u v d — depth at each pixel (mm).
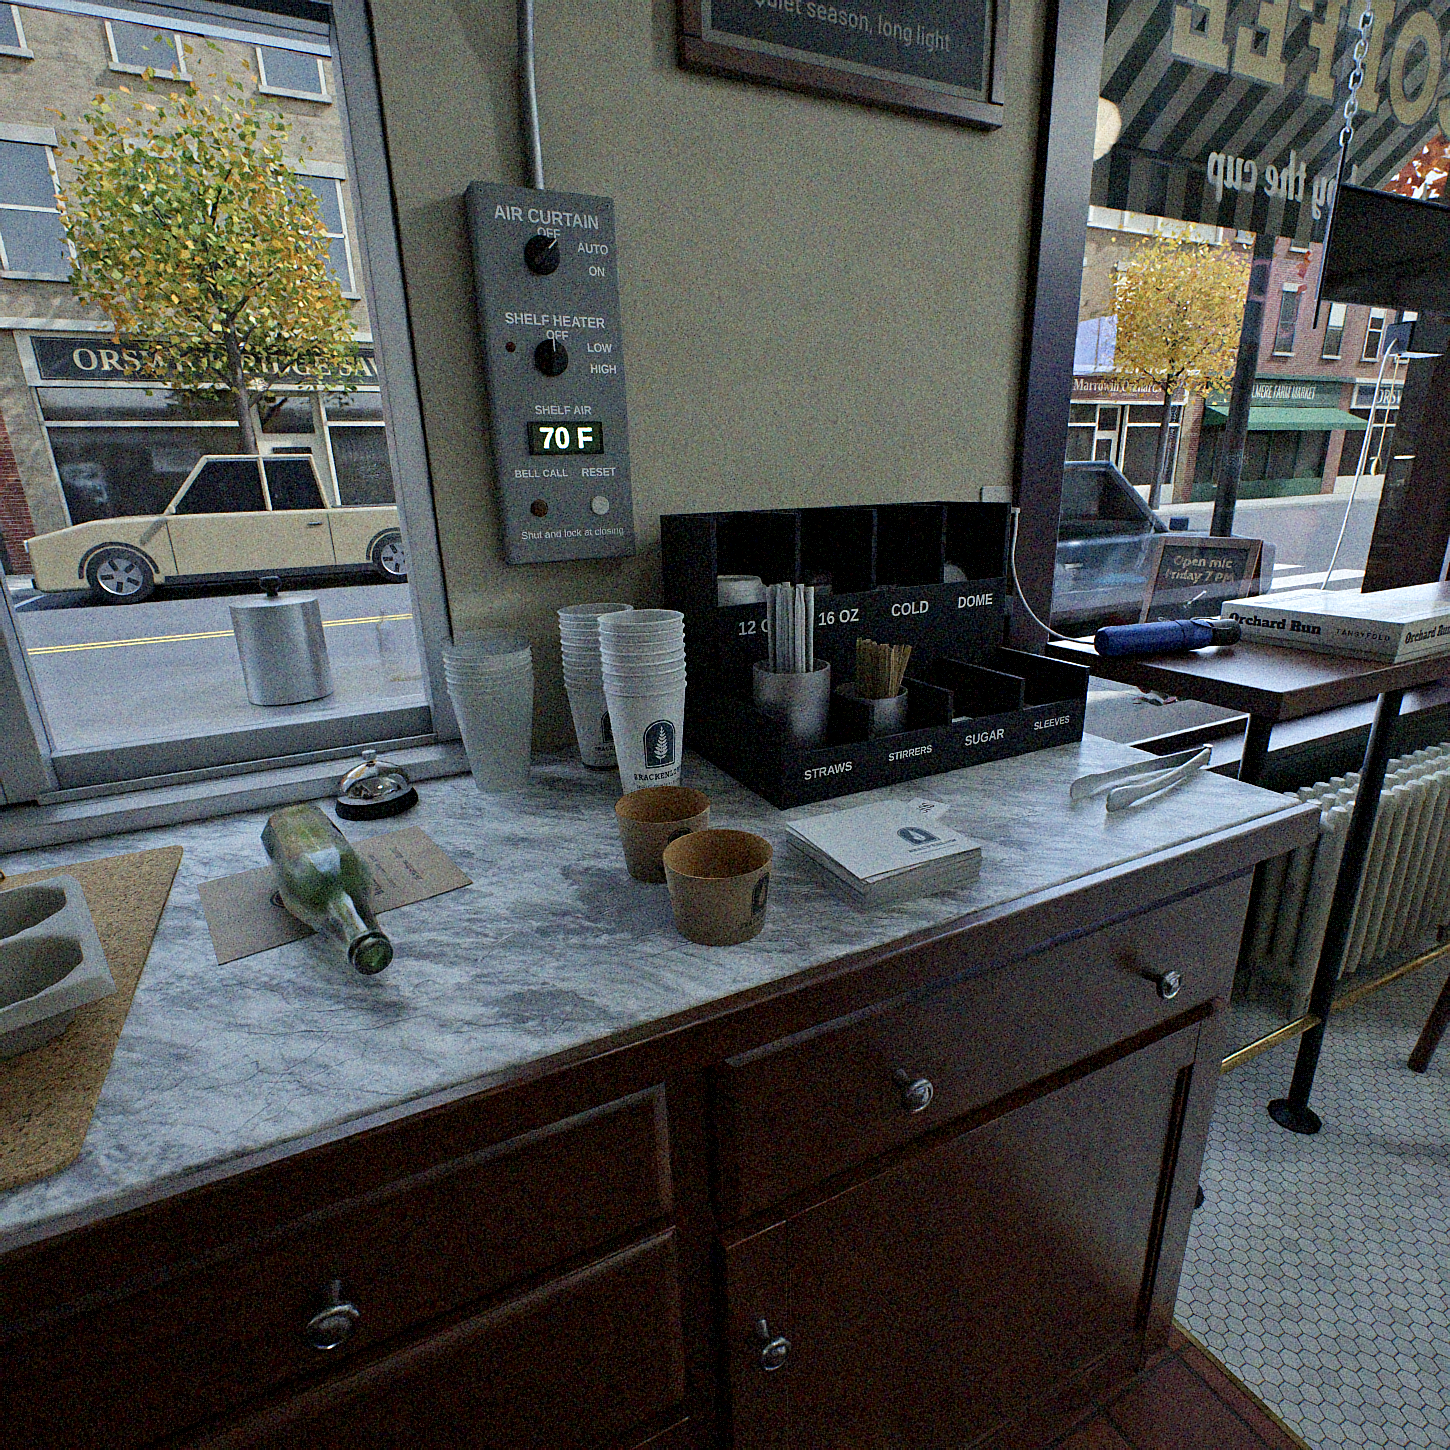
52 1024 518
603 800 905
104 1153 439
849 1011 594
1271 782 1907
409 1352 540
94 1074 493
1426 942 2166
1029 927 664
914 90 1058
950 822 821
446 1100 471
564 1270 589
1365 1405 1110
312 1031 533
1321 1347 1185
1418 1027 1844
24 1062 505
